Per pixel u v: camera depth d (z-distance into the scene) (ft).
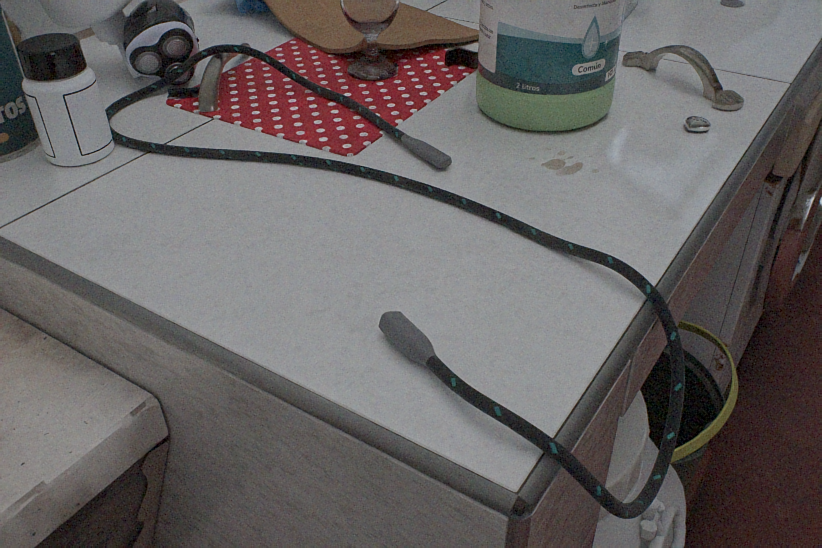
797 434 5.110
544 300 1.396
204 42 2.522
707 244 1.621
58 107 1.751
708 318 4.363
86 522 1.531
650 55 2.217
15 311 1.711
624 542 2.445
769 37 2.450
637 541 2.506
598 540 2.377
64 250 1.557
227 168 1.823
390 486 1.184
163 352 1.393
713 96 2.059
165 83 2.165
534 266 1.480
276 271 1.484
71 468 1.372
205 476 1.581
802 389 5.441
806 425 5.171
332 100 2.110
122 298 1.422
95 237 1.594
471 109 2.061
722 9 2.681
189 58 2.149
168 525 1.874
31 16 2.421
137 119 2.054
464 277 1.457
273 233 1.592
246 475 1.464
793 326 5.988
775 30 2.501
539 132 1.942
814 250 6.804
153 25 2.089
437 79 2.213
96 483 1.433
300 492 1.371
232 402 1.340
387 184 1.746
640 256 1.500
